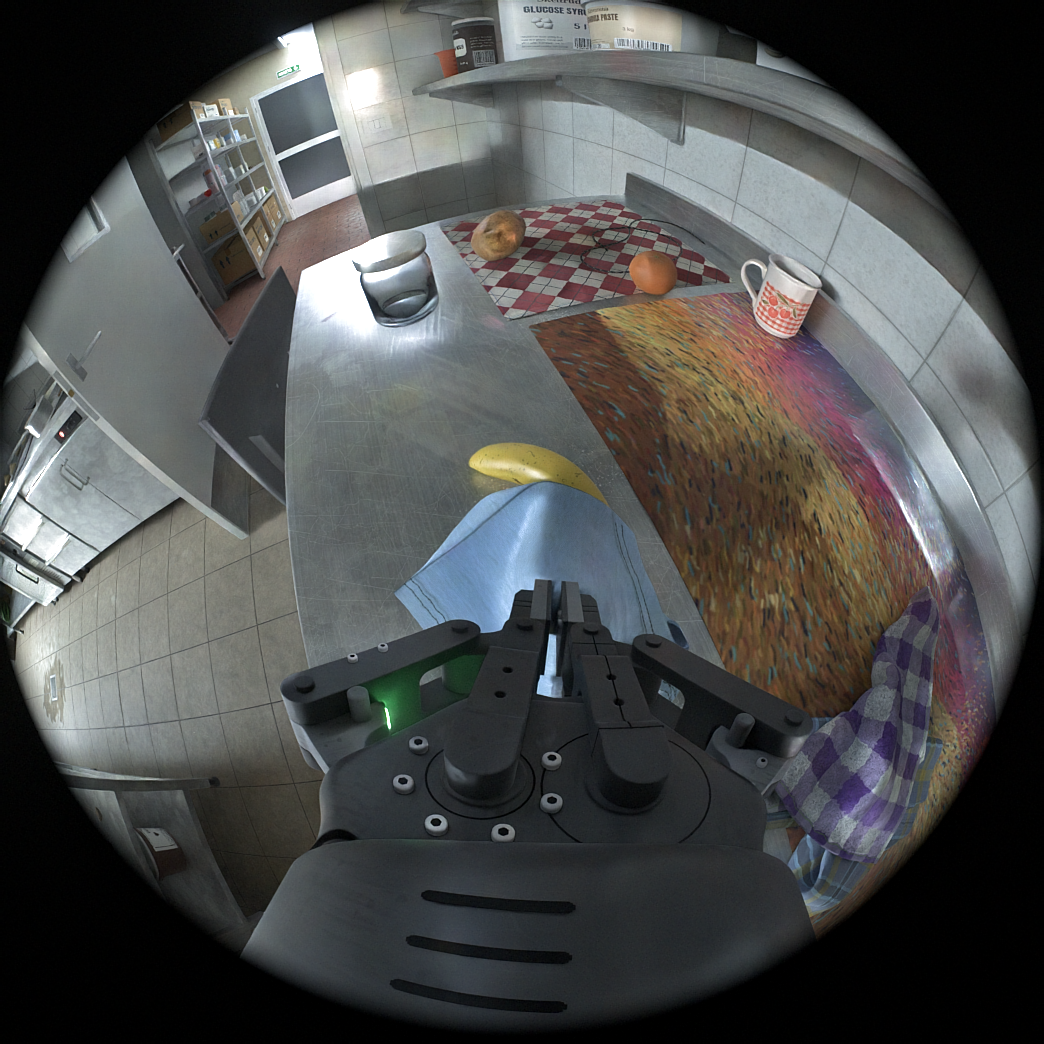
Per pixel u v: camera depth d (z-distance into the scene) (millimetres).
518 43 291
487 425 344
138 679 1044
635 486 305
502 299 434
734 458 310
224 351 1463
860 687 204
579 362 372
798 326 362
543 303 424
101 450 862
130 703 982
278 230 2974
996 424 155
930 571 231
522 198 1169
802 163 253
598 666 84
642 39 162
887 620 225
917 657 194
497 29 498
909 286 218
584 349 381
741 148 328
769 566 265
